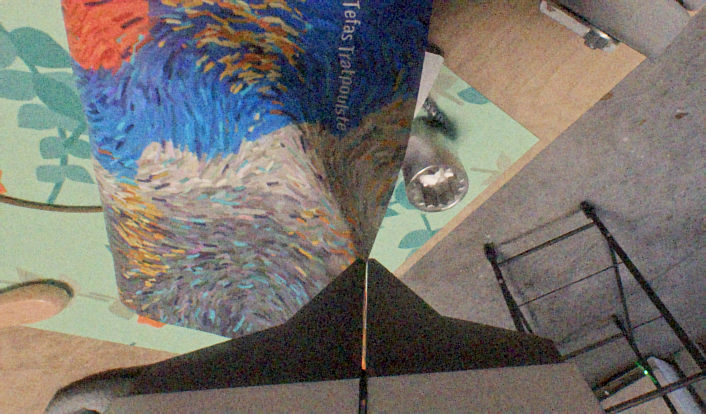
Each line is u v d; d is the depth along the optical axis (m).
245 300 0.181
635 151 1.588
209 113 0.154
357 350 0.071
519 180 1.557
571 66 0.234
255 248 0.168
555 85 0.239
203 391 0.059
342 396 0.059
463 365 0.069
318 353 0.070
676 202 1.839
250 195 0.161
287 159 0.149
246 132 0.153
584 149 1.527
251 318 0.184
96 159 0.170
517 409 0.058
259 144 0.153
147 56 0.146
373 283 0.103
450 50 0.213
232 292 0.182
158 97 0.152
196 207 0.170
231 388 0.059
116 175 0.169
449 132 0.243
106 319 0.280
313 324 0.080
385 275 0.109
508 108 0.242
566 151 1.515
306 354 0.069
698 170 1.735
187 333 0.306
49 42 0.173
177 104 0.154
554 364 0.067
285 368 0.066
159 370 0.065
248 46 0.144
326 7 0.131
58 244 0.236
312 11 0.133
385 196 0.113
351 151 0.129
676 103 1.481
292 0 0.136
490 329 0.079
